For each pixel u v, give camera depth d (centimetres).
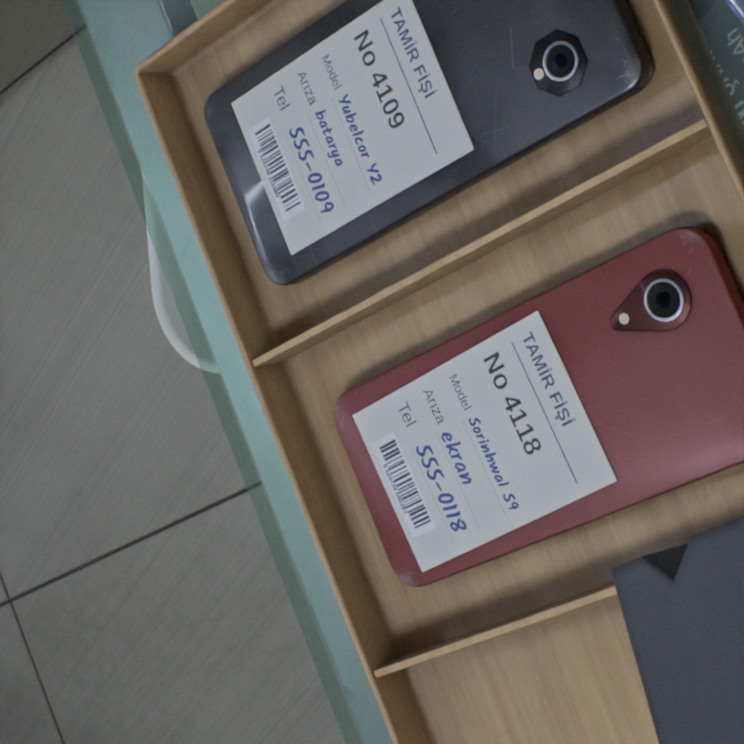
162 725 200.8
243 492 187.9
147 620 199.8
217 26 57.3
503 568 54.5
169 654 198.4
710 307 47.8
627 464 50.2
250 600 189.3
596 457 50.7
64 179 198.1
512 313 51.9
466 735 56.3
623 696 52.4
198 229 58.0
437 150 52.5
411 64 52.7
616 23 48.3
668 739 7.4
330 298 57.3
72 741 211.2
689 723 7.2
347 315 54.7
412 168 53.2
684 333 48.5
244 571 189.2
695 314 48.2
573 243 51.3
